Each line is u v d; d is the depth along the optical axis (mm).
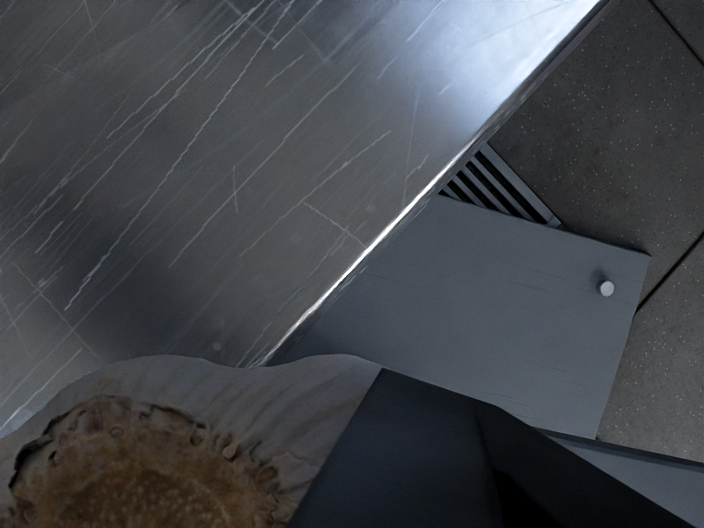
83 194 317
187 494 74
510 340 1210
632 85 1208
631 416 1273
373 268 1162
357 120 331
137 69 315
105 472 74
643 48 1204
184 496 74
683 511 362
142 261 324
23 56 307
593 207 1220
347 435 53
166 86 317
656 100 1217
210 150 323
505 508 64
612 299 1229
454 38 334
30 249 316
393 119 334
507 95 340
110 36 312
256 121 325
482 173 1186
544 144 1196
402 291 1173
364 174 334
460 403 78
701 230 1255
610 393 1262
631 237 1236
